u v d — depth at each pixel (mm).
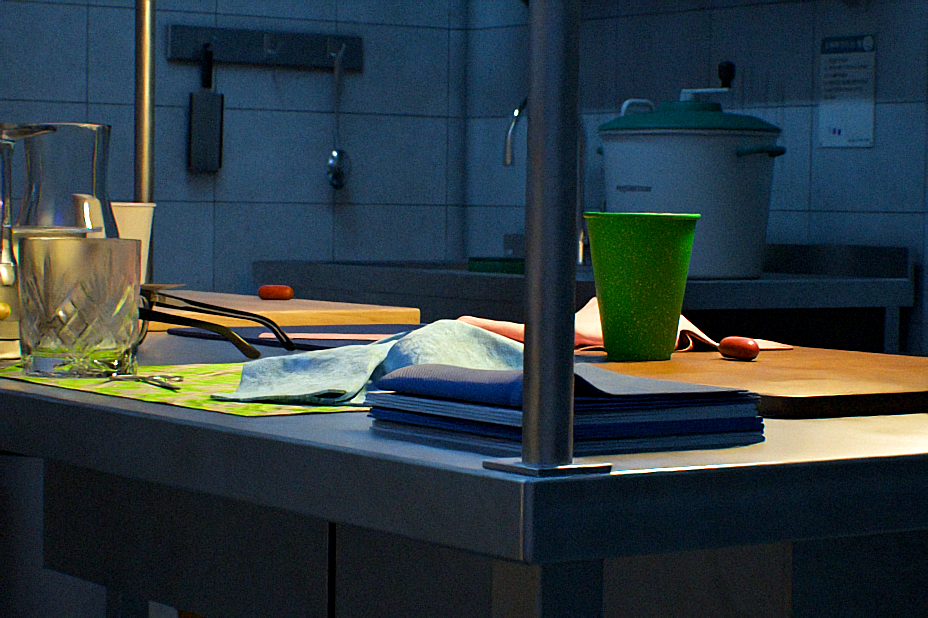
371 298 4673
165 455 1390
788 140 4678
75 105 5010
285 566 1734
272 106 5275
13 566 4693
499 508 1122
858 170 4523
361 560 1651
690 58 4913
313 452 1257
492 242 5488
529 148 1129
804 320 4649
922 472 1248
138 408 1444
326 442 1257
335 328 2294
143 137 2949
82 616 4702
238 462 1321
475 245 5543
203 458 1354
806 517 1203
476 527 1137
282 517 1737
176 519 1868
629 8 5072
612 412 1242
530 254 1130
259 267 5011
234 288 5243
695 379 1559
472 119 5545
